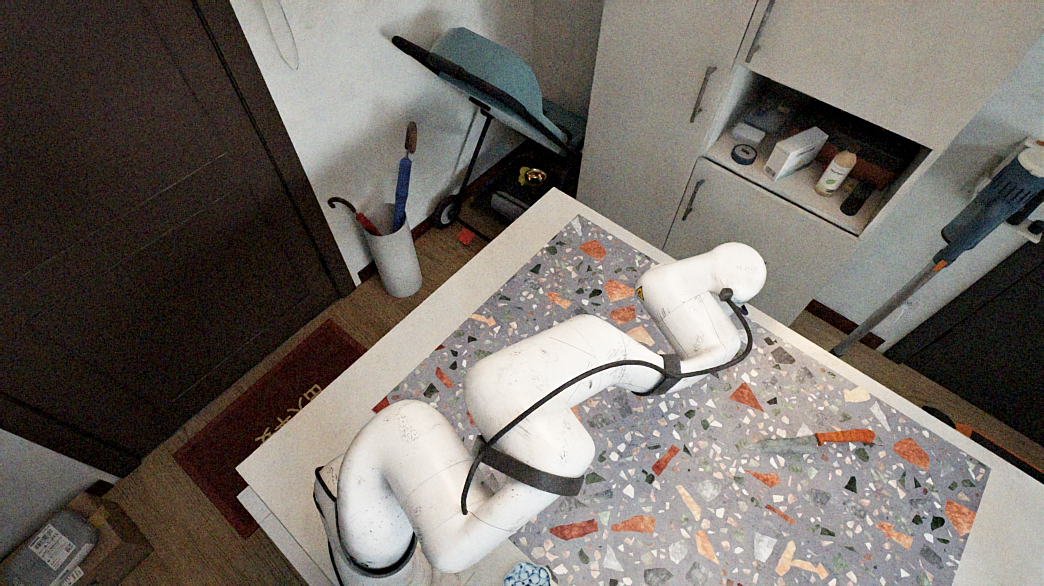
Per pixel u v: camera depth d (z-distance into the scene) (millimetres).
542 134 1828
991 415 1949
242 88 1384
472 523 460
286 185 1688
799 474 1063
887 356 2088
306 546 993
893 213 1713
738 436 1107
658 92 1491
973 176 1481
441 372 1192
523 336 1243
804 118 1471
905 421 1124
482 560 980
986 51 945
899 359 2058
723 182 1543
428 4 1724
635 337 1241
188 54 1244
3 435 1410
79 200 1237
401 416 524
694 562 974
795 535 999
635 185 1799
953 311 1777
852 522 1011
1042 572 957
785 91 1676
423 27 1764
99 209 1284
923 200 1622
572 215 1459
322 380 2040
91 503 1623
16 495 1544
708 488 1048
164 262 1506
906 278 1830
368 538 533
